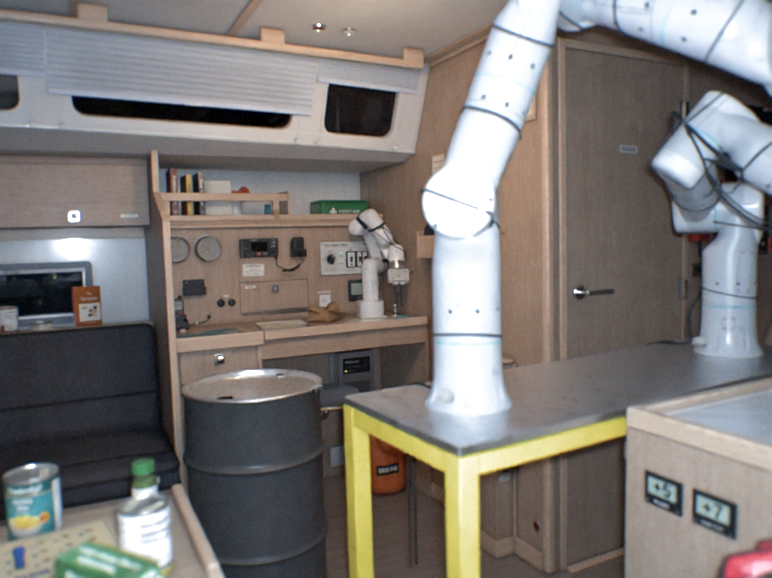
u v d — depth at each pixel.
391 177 3.145
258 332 2.512
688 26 0.900
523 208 2.251
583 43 2.158
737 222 1.502
